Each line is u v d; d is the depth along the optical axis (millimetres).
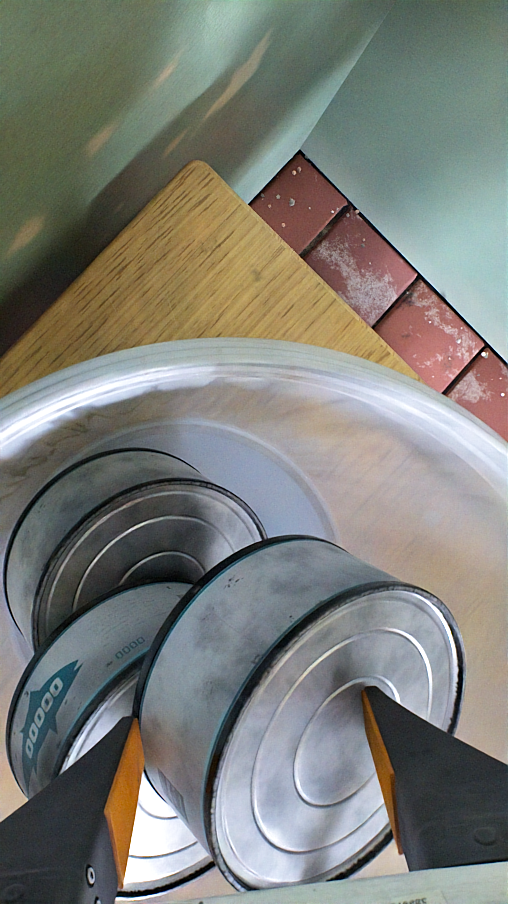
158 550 289
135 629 252
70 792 185
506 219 878
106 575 280
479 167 836
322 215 1139
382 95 861
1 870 158
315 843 229
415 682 239
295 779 217
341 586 214
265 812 212
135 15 229
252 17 341
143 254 355
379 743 192
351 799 234
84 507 276
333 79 793
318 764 220
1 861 161
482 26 666
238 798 204
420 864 152
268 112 597
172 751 211
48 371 351
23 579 282
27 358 349
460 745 183
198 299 360
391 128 902
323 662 211
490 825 152
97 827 172
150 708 222
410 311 1168
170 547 292
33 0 173
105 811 178
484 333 1172
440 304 1175
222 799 201
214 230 360
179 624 225
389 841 248
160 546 289
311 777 220
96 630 257
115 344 355
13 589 293
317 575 221
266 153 808
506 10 632
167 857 267
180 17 263
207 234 359
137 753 217
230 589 224
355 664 219
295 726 210
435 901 127
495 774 169
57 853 161
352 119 951
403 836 174
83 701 235
